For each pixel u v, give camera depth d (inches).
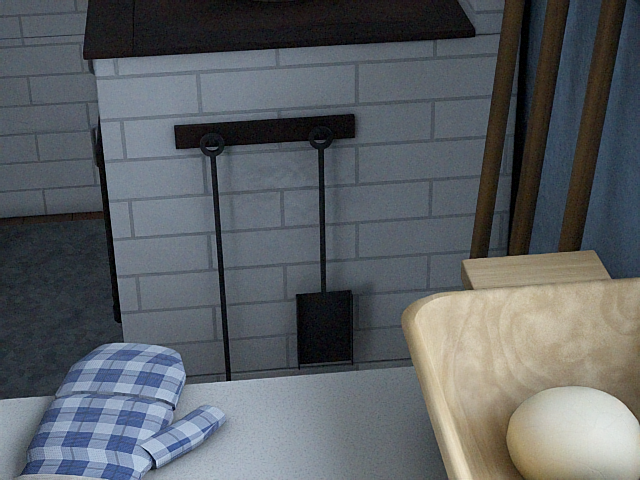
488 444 49.80
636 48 66.63
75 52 122.16
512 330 51.02
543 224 86.86
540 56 73.87
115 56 82.96
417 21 86.34
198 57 84.06
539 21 84.31
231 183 88.72
